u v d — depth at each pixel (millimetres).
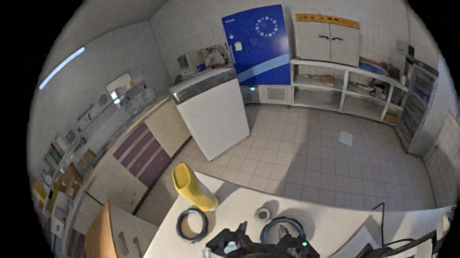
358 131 1490
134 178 1206
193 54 2444
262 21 1210
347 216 206
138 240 520
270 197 297
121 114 1282
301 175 1268
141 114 1303
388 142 1162
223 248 120
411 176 646
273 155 1544
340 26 859
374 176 957
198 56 2607
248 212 281
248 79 2092
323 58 1406
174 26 2152
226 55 2638
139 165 1274
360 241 144
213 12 1746
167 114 1579
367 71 1109
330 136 1557
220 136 1561
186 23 2061
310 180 1199
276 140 1718
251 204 294
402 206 535
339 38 1000
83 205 463
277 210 270
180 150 1993
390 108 1579
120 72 2024
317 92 2447
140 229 648
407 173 713
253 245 115
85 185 531
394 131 1244
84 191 506
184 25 2116
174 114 1694
